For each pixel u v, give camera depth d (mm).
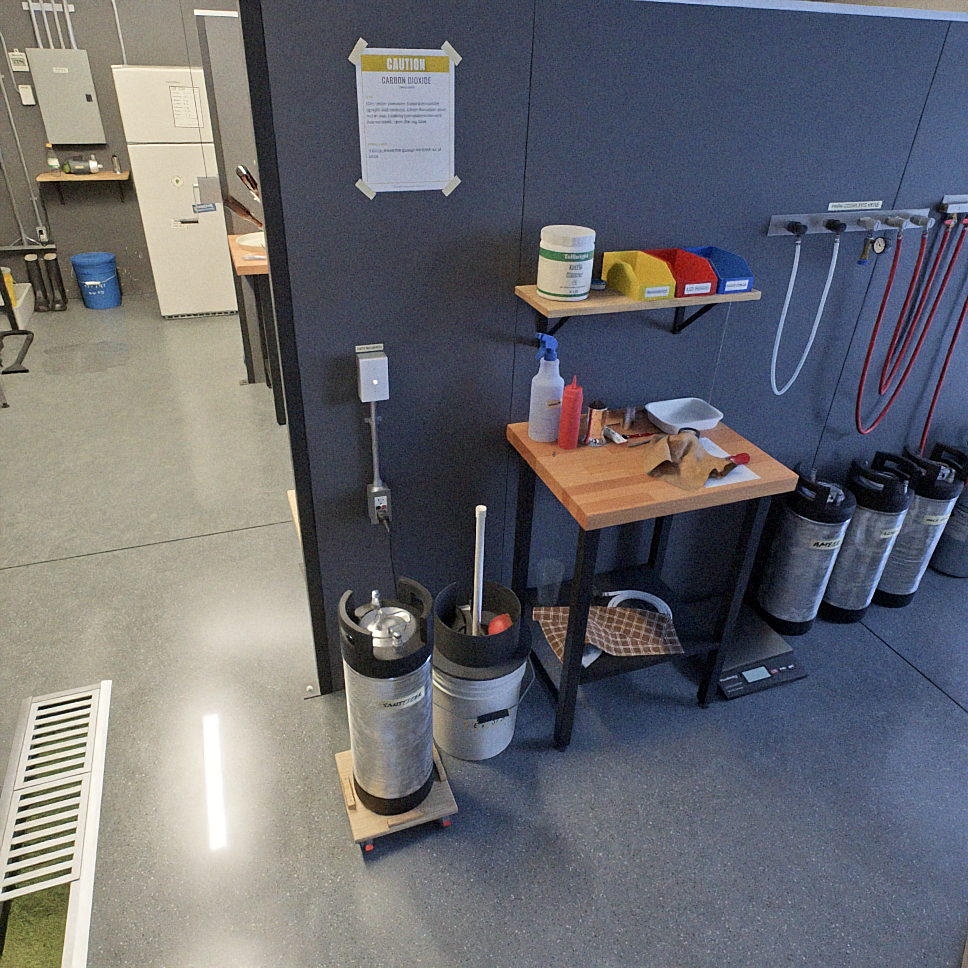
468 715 2033
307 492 1956
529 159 1717
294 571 2895
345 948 1690
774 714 2337
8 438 3775
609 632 2193
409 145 1607
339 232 1649
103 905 1757
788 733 2272
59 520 3150
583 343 2027
